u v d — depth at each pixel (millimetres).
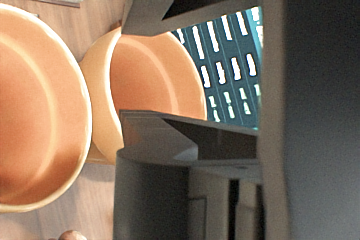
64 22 520
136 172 69
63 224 461
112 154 391
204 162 71
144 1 110
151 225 68
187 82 483
